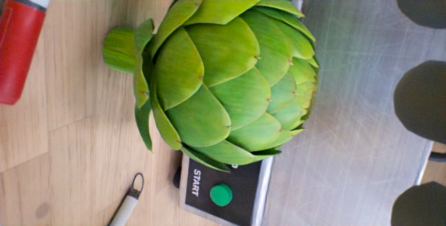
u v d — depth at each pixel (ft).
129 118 1.008
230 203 1.191
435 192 0.377
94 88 0.863
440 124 0.362
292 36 0.677
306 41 0.701
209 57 0.621
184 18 0.636
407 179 0.952
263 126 0.655
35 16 0.614
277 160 1.093
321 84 0.979
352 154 0.994
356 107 0.958
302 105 0.670
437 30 0.840
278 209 1.133
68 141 0.834
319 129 1.014
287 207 1.118
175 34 0.650
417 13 0.334
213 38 0.626
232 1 0.637
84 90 0.837
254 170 1.122
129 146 1.041
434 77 0.369
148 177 1.172
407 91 0.385
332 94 0.974
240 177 1.150
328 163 1.028
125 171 1.055
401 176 0.956
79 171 0.890
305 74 0.673
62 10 0.731
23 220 0.780
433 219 0.360
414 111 0.379
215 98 0.617
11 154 0.713
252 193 1.147
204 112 0.630
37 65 0.713
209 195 1.217
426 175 1.883
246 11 0.673
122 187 1.062
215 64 0.617
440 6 0.314
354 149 0.988
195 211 1.270
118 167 1.022
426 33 0.850
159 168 1.218
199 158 0.795
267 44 0.628
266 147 0.721
